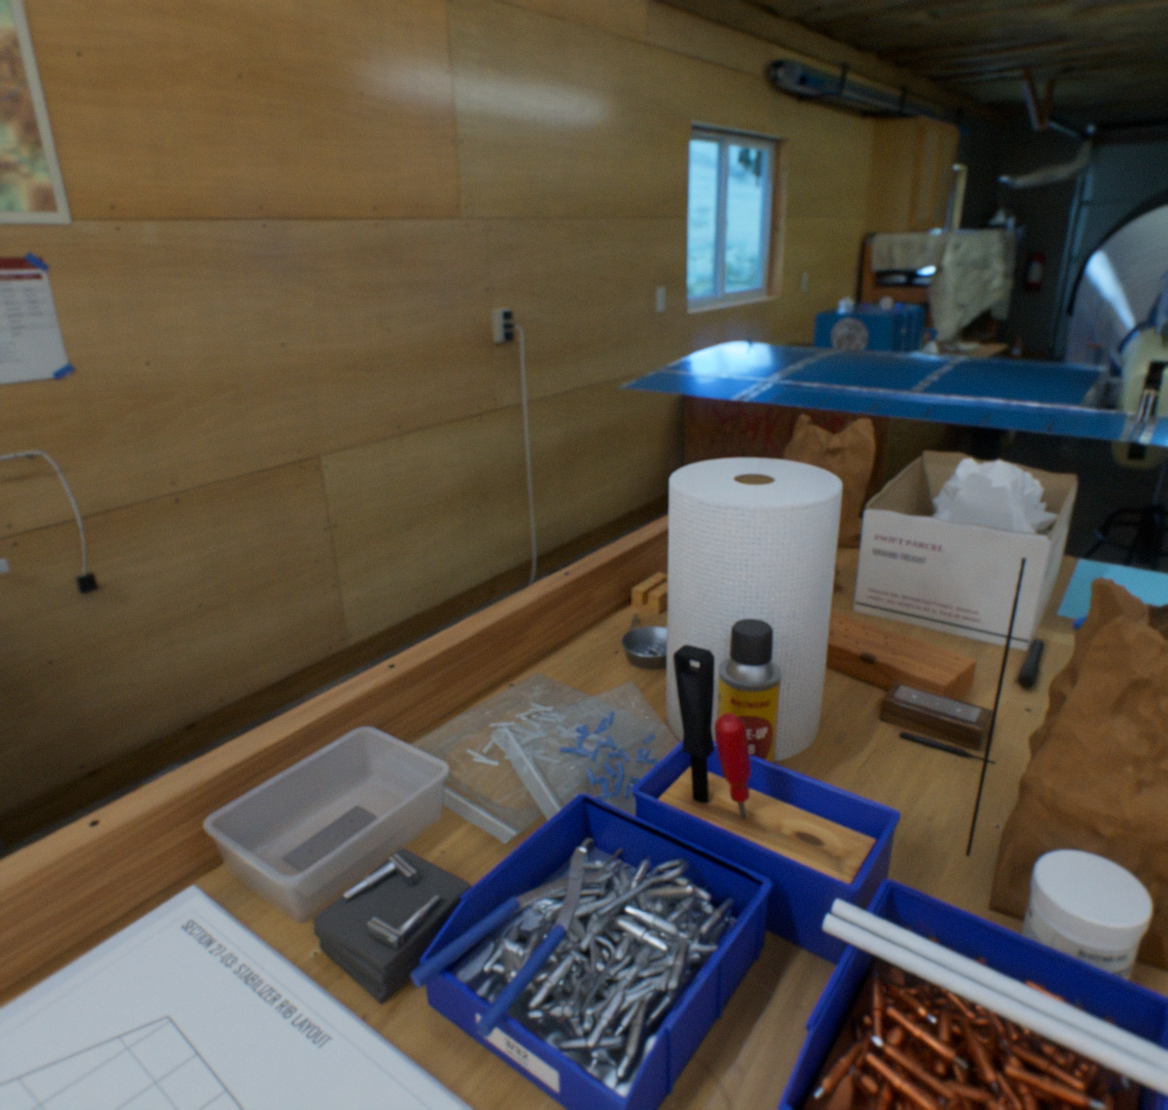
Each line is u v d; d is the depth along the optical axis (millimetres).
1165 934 623
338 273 2526
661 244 3913
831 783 854
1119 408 1803
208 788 750
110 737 2246
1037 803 642
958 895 707
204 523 2339
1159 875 618
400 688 923
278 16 2216
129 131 1982
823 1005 534
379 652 2985
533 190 3138
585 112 3286
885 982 569
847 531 1472
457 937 628
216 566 2396
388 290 2690
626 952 598
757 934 638
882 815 692
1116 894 575
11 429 1909
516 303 3191
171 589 2300
